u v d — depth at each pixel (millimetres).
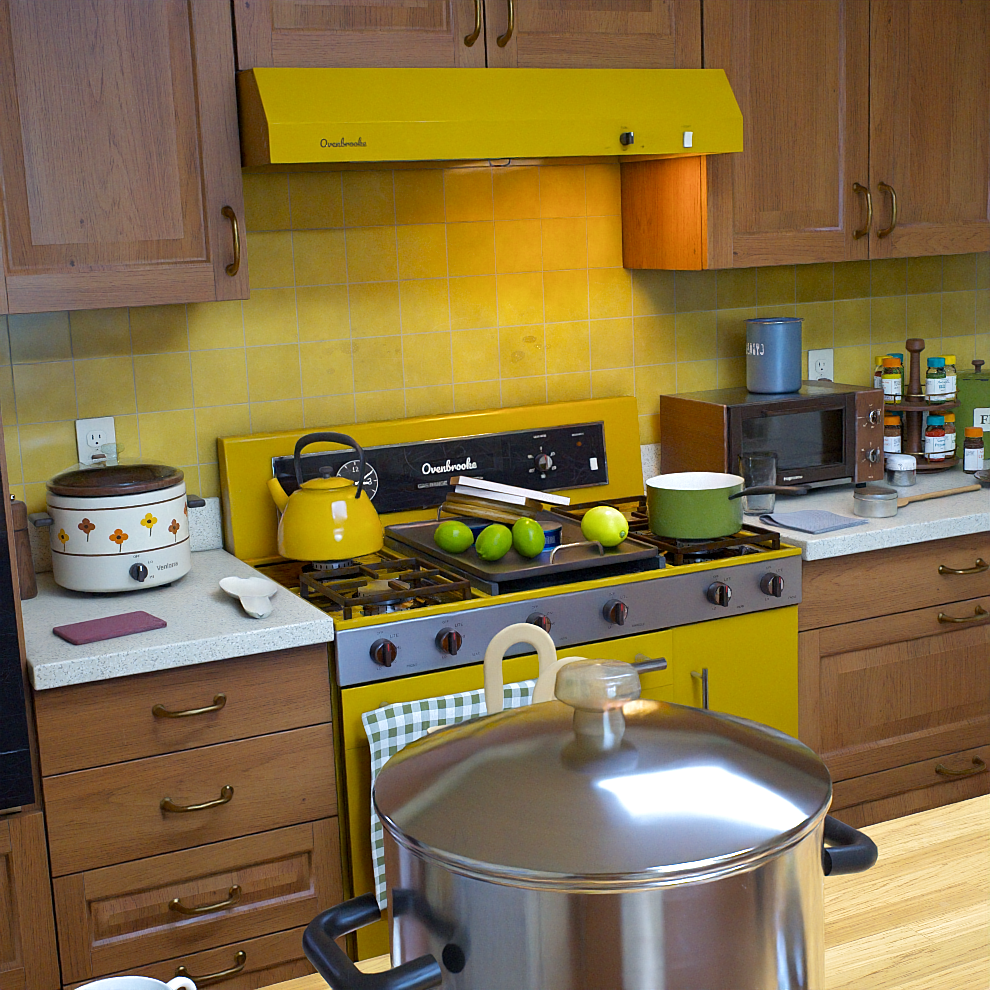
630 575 2624
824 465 3167
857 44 3036
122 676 2277
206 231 2519
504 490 2787
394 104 2504
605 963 624
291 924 2462
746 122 2952
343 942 2509
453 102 2551
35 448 2751
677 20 2847
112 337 2782
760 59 2942
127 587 2551
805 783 684
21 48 2346
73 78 2386
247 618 2397
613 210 3204
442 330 3071
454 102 2552
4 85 2347
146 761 2313
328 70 2485
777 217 3018
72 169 2406
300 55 2540
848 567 2866
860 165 3084
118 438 2814
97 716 2269
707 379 3373
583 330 3215
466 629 2495
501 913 633
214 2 2464
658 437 3339
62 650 2258
